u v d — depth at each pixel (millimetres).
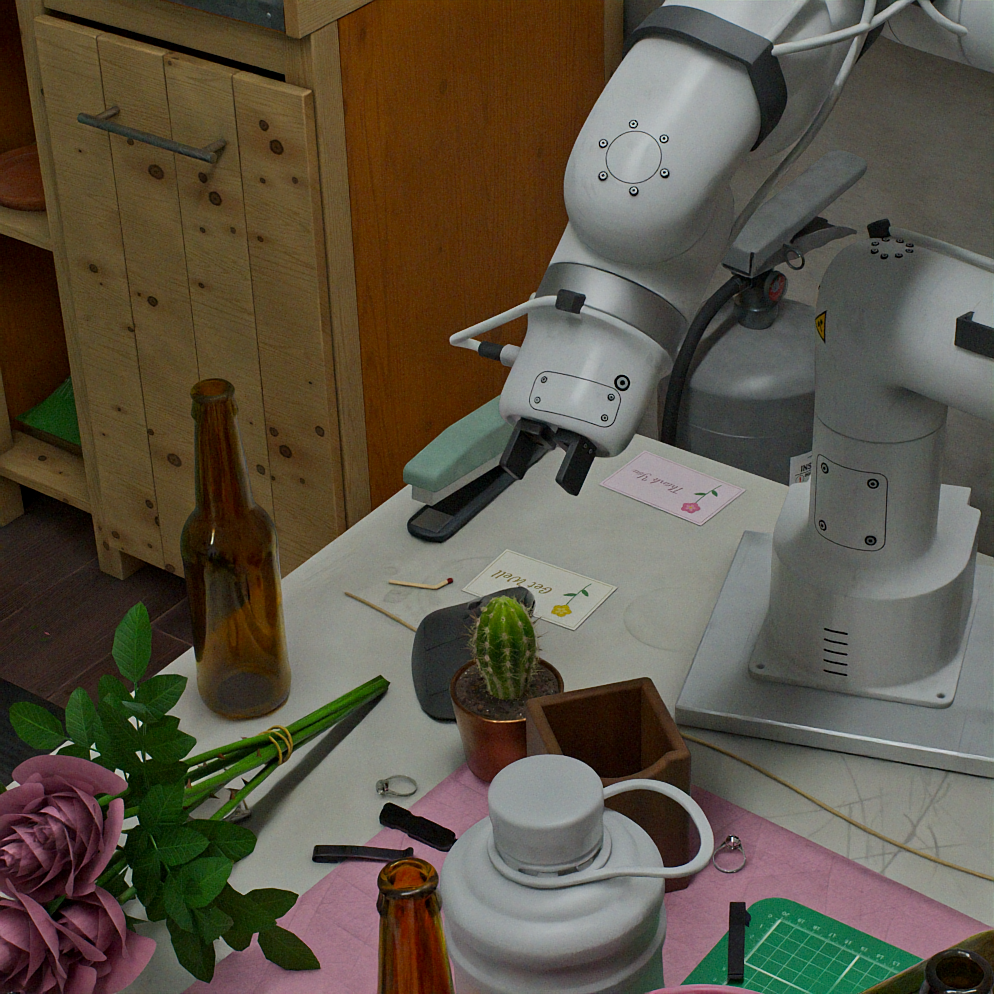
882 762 1449
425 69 2659
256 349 2733
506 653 1390
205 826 1236
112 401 2945
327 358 2677
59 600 3121
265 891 1294
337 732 1488
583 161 1123
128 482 3005
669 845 1337
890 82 2802
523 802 1136
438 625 1527
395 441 2843
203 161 2635
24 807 1208
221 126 2590
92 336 2907
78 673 2990
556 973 1136
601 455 1171
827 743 1455
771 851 1384
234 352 2759
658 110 1117
